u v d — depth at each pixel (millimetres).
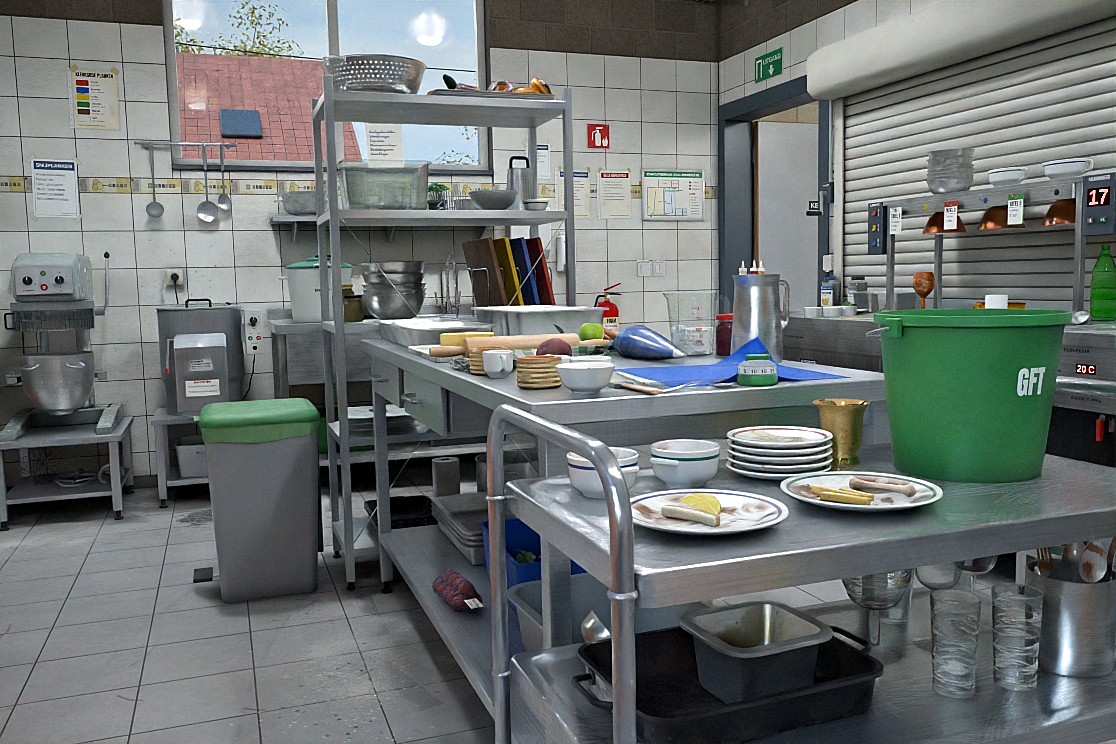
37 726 2365
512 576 2441
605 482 974
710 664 1281
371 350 3030
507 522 2811
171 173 5058
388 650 2804
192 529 4251
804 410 1704
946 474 1384
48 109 4832
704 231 6199
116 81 4926
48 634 2997
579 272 5920
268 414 3215
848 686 1215
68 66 4846
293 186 5281
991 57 3946
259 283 5264
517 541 2822
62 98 4851
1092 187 3100
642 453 5843
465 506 3355
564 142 3498
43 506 4768
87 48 4869
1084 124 3548
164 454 5061
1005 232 3931
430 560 2956
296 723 2350
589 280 5948
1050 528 1162
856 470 1475
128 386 5078
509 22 5632
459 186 5607
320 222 3524
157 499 4869
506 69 5643
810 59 4832
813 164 6294
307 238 5332
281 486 3258
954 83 4150
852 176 4846
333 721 2357
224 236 5178
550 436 1128
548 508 1250
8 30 4741
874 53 4368
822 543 1060
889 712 1250
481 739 2248
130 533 4205
